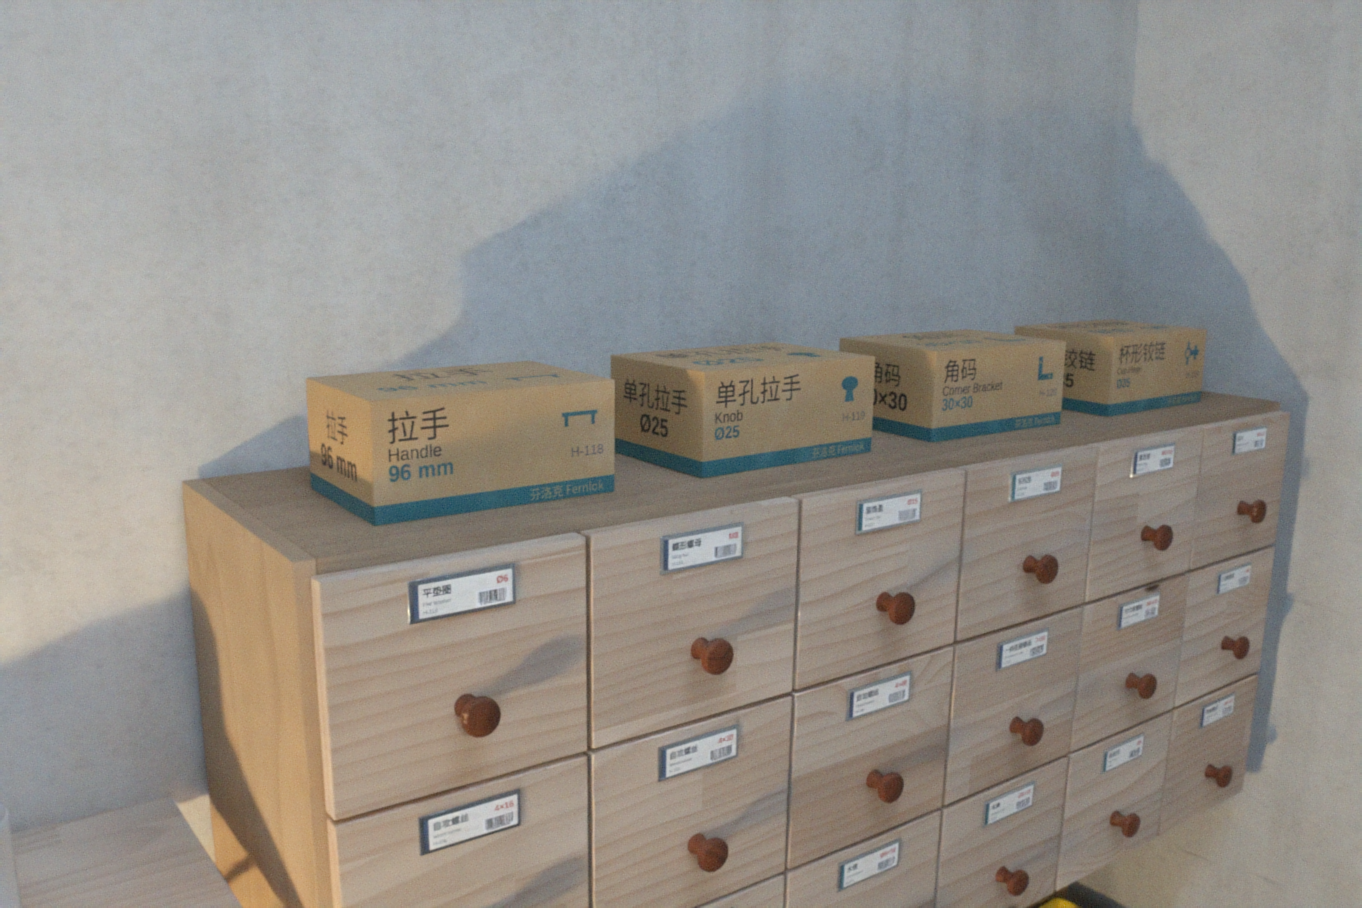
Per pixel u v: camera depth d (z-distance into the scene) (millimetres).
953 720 1102
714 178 1199
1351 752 1431
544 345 1119
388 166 1001
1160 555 1263
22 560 884
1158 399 1329
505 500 863
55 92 842
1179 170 1535
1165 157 1549
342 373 1009
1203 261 1523
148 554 940
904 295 1384
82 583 913
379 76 982
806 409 1019
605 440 903
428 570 762
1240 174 1468
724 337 1241
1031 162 1475
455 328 1063
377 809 778
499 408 848
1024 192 1477
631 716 879
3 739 896
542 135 1079
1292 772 1496
